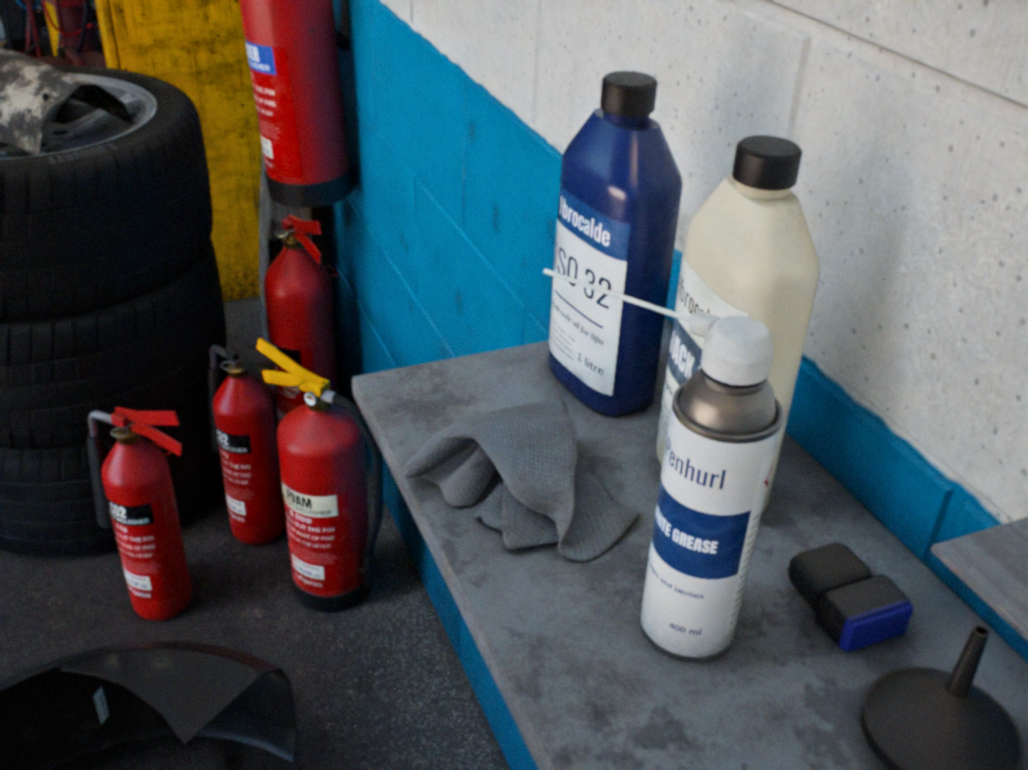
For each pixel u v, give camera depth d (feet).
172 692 5.062
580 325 2.595
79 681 5.526
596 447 2.547
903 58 2.057
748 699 1.912
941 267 2.053
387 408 2.653
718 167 2.720
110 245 5.994
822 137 2.315
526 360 2.873
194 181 6.503
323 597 6.639
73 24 14.368
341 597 6.662
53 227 5.758
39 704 5.484
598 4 3.170
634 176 2.306
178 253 6.443
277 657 6.396
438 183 4.996
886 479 2.324
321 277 6.929
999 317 1.939
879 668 1.986
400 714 6.071
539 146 3.786
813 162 2.361
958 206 1.983
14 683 5.109
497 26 3.948
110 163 5.820
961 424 2.081
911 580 2.193
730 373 1.661
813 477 2.478
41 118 5.838
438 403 2.681
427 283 5.494
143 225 6.107
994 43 1.834
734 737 1.839
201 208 6.622
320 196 6.302
